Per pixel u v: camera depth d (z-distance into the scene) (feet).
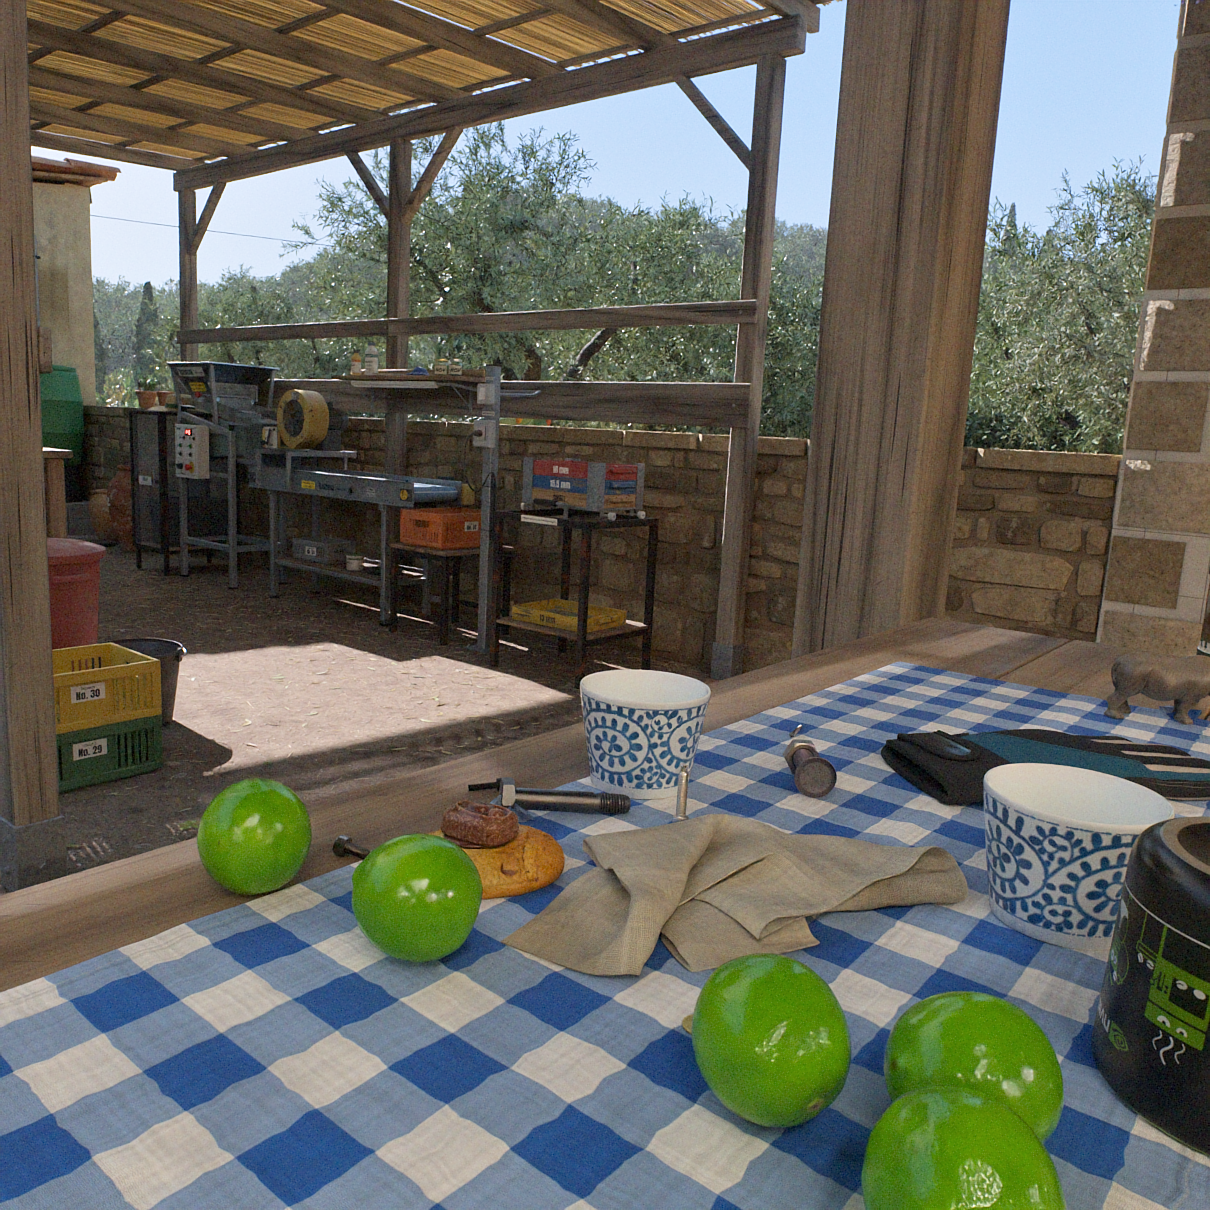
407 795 1.974
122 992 1.241
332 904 1.503
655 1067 1.151
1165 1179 1.008
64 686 8.454
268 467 17.944
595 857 1.700
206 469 19.198
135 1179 0.938
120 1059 1.114
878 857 1.686
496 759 2.217
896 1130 0.851
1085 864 1.429
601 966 1.340
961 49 4.291
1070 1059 1.206
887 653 3.584
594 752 2.026
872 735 2.527
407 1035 1.185
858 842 1.729
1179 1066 1.053
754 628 14.017
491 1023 1.221
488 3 13.046
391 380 16.926
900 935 1.495
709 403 13.462
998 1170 0.795
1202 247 10.030
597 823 1.872
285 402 18.016
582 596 12.759
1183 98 9.992
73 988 1.245
